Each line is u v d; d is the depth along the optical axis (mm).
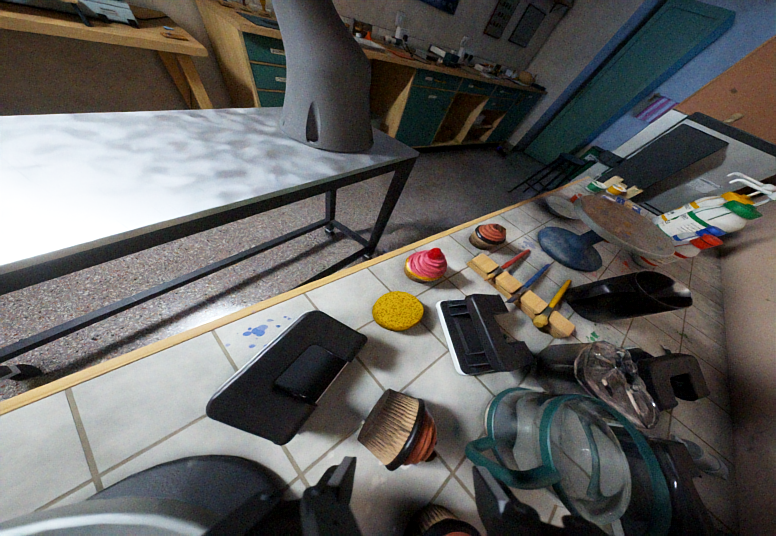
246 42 1044
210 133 447
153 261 1038
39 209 267
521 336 324
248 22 1003
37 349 758
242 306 1021
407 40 1706
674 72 2549
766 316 459
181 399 188
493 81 2099
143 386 187
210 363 208
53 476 148
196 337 218
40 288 863
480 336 242
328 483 95
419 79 1699
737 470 283
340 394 220
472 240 421
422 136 2311
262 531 75
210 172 380
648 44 2333
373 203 1759
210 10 1071
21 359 734
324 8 347
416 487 193
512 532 66
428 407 234
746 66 1157
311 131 502
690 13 2089
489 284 373
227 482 158
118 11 857
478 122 2755
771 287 520
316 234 1405
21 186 278
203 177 369
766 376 361
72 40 1052
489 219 503
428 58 1814
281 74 1222
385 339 267
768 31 2099
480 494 105
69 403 170
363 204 1718
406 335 277
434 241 404
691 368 293
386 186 1961
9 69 1034
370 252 1244
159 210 309
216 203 343
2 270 227
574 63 2573
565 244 478
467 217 2001
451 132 2630
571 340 345
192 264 1078
